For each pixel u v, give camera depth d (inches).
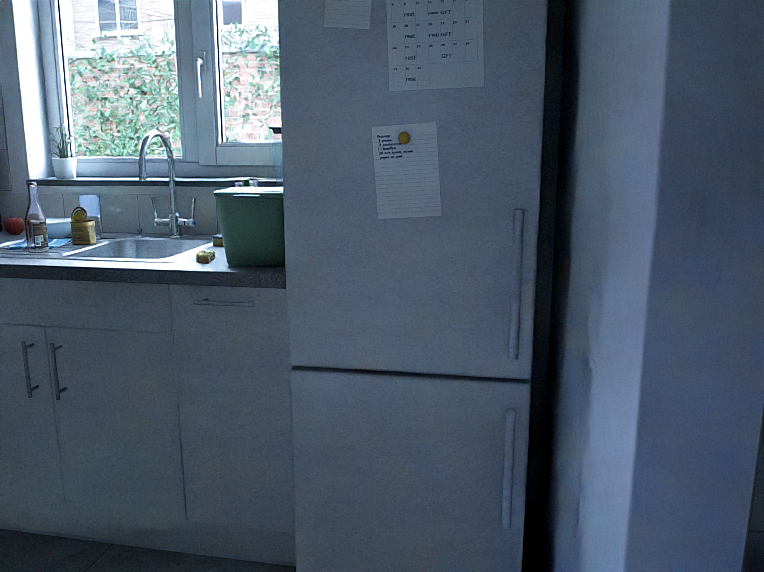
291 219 65.58
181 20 95.93
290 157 64.33
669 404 27.26
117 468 80.06
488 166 61.14
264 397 74.48
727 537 27.93
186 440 77.47
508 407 65.46
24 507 87.17
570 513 53.00
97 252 87.39
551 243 87.86
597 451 39.22
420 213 63.12
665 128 25.12
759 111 24.45
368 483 69.93
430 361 65.96
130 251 93.11
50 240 90.06
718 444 27.23
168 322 74.76
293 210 65.36
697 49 24.40
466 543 69.30
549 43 82.91
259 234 71.73
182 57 97.02
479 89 59.90
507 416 63.30
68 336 77.54
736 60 24.24
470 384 65.73
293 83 62.82
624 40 34.57
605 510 35.16
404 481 69.13
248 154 97.38
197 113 97.52
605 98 41.44
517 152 60.42
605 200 39.99
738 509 27.59
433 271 64.06
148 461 79.03
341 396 68.46
